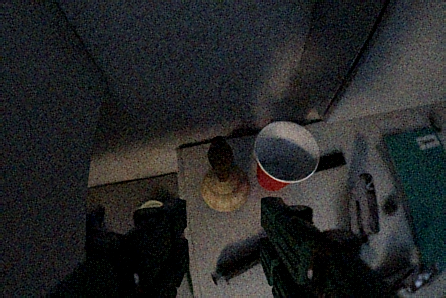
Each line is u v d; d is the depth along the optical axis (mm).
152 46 159
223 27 156
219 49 179
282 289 61
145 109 239
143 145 322
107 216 416
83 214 108
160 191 442
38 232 66
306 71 198
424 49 92
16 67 62
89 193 447
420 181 250
